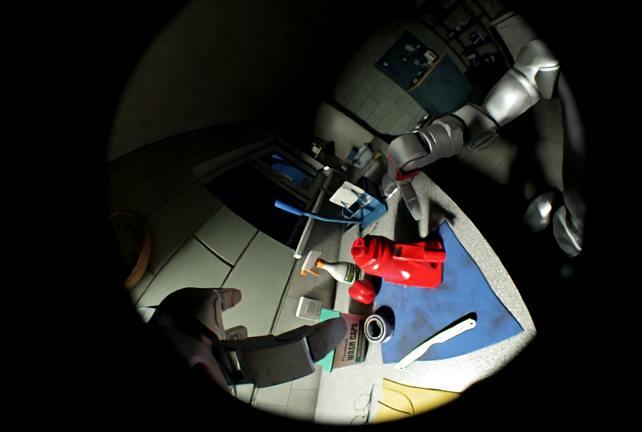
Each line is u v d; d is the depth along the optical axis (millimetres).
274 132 1214
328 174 1397
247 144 792
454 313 93
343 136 1671
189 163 350
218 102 542
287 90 1291
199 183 356
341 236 740
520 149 392
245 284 260
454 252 181
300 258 480
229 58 359
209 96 433
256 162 856
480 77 941
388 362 80
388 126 1974
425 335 95
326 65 1510
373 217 553
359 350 132
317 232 656
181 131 353
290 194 931
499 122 85
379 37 1148
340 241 703
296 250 495
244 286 253
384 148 998
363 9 707
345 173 1536
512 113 60
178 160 297
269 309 242
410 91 1512
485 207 612
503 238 371
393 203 500
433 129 140
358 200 752
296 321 251
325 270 501
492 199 575
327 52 1245
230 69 435
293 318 255
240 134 806
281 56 743
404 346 99
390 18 881
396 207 468
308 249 541
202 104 416
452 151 138
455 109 1300
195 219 265
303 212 344
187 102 294
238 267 288
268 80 875
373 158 1032
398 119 1888
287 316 251
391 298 227
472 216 694
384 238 247
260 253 388
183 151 339
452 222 228
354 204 727
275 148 1164
